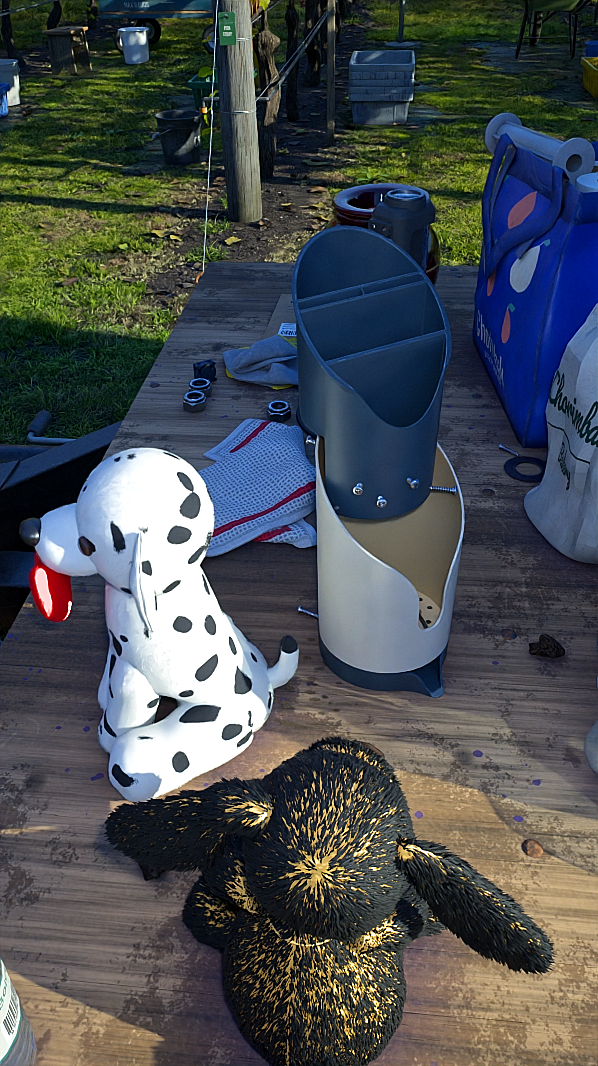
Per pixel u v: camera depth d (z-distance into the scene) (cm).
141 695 64.8
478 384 122.9
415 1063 51.3
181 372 127.9
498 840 63.4
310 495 97.0
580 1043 52.0
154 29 860.5
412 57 536.8
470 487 101.4
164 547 58.2
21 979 55.8
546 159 109.4
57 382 254.4
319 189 413.5
